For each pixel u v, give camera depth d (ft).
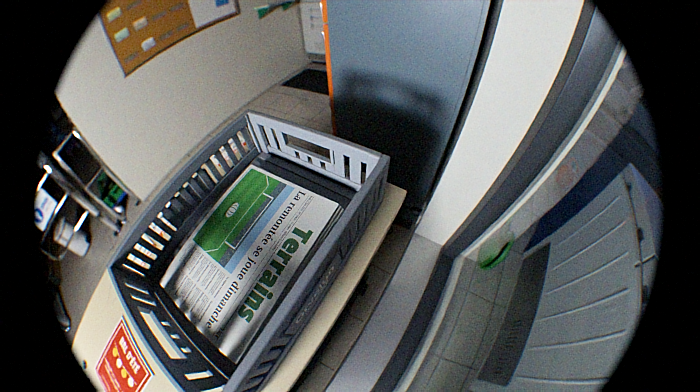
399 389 1.889
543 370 1.376
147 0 2.177
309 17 6.827
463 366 2.774
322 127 6.112
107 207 3.748
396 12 1.504
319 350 2.448
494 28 0.956
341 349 3.105
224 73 5.738
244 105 7.142
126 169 4.028
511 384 1.705
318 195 1.194
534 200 4.586
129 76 3.033
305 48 8.331
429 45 1.625
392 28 1.657
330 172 1.305
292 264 0.983
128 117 3.540
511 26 0.748
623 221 1.189
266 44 6.514
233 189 1.235
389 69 2.044
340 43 2.043
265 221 1.111
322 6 1.739
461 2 1.151
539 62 0.795
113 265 0.681
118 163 3.724
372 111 2.611
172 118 4.862
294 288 0.670
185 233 1.153
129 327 0.804
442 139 2.378
